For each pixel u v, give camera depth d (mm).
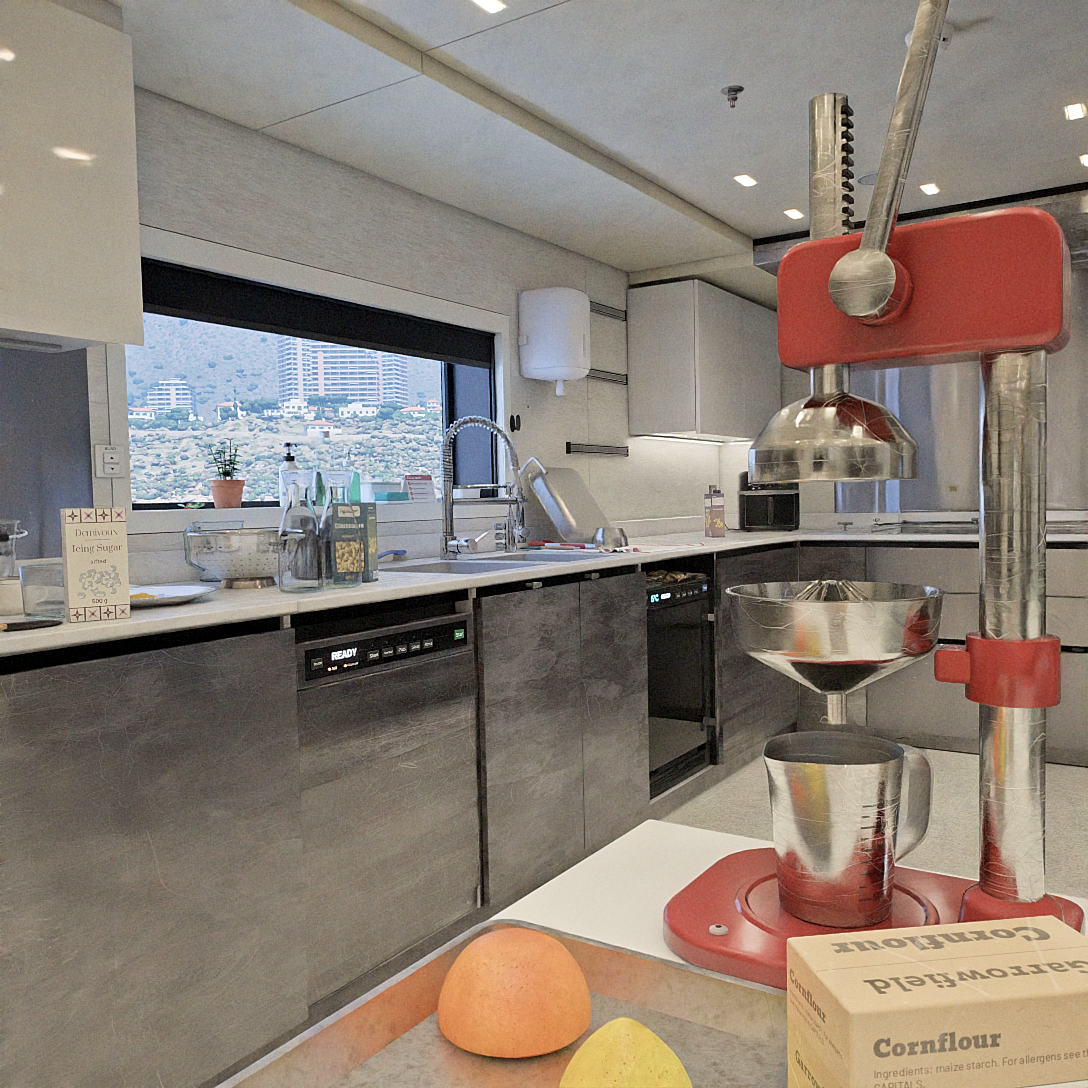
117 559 1656
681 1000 485
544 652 2667
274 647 1875
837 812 535
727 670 3739
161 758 1669
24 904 1474
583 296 3696
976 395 4595
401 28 2204
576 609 2806
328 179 2891
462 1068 444
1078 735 3826
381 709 2156
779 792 554
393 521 3149
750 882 606
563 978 464
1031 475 494
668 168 3187
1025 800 502
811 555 4376
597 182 3158
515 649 2551
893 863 553
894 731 4245
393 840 2192
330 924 2032
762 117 2772
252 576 2208
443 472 3098
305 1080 425
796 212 3714
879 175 483
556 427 3950
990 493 504
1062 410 4401
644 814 3237
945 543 4105
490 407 3658
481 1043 448
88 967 1561
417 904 2263
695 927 549
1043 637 502
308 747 1977
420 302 3241
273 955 1879
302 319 2869
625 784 3062
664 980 493
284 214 2751
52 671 1507
